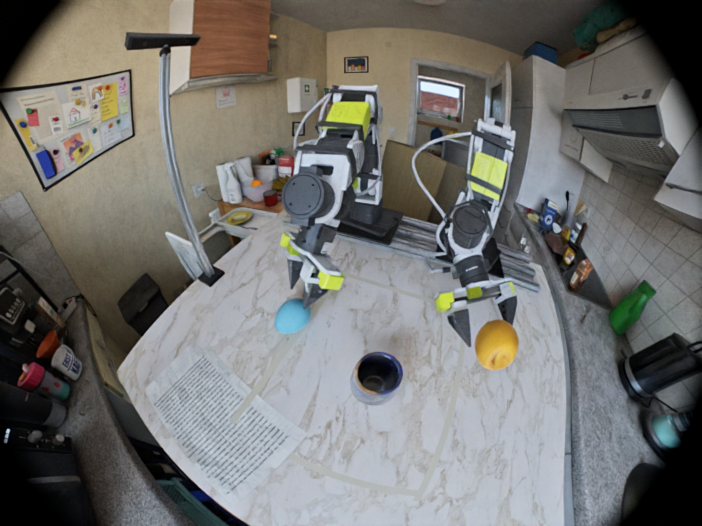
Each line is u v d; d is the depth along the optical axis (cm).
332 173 29.8
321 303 45.9
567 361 33.0
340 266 55.0
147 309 76.3
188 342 36.0
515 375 28.7
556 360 27.5
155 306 81.6
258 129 148.7
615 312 27.8
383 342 38.4
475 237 27.2
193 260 75.1
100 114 28.9
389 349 37.2
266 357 35.7
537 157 85.3
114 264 69.7
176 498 14.6
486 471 15.1
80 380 17.4
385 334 39.8
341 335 39.8
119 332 73.6
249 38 64.9
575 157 52.4
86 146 29.8
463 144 253.2
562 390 20.8
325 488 17.6
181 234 116.5
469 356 34.3
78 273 43.0
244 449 21.6
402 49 142.8
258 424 25.7
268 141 165.0
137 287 81.3
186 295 46.2
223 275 52.1
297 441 24.1
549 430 15.3
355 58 168.9
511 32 47.9
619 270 33.4
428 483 16.7
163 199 95.6
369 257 57.8
